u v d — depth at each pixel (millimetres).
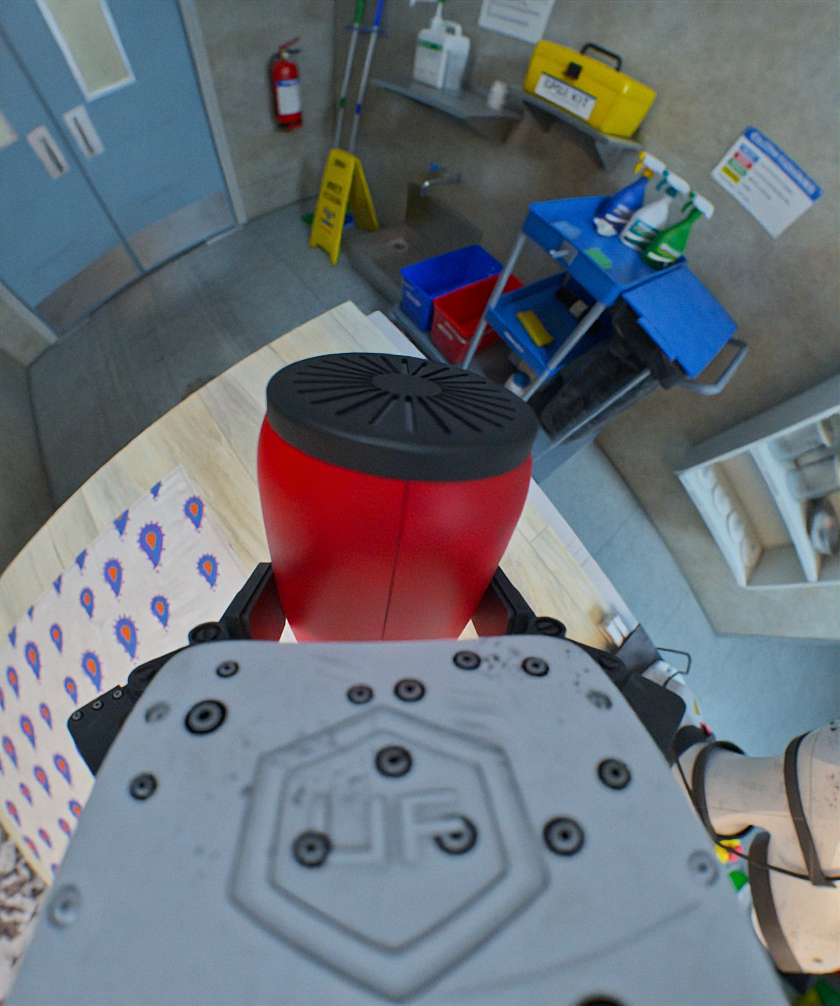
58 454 1239
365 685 57
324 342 527
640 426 1327
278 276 1596
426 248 1643
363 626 95
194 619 416
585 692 56
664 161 544
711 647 1495
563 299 1061
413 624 96
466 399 92
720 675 1470
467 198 1211
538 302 1076
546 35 414
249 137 1138
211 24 463
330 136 1396
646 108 430
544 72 445
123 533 422
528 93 529
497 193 1084
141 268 1450
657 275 633
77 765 325
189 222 1417
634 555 1529
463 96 720
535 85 495
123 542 420
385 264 1654
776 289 541
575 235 685
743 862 1197
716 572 1335
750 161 361
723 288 684
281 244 1654
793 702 1518
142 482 442
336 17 643
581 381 908
